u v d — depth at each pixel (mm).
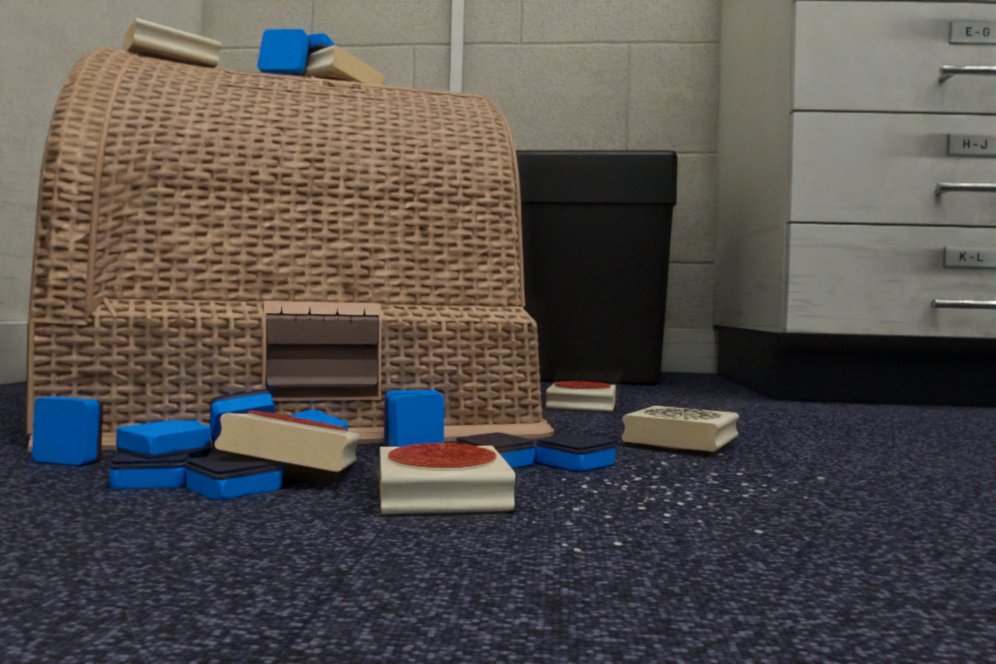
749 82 1189
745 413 894
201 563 345
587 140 1457
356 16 1491
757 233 1124
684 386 1192
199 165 642
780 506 470
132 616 284
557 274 1200
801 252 967
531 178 1191
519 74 1465
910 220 952
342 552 367
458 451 484
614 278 1189
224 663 250
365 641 270
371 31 1489
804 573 349
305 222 666
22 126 1018
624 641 275
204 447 514
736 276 1254
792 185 965
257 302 648
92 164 597
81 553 351
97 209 597
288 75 751
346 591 317
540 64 1460
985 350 1014
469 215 712
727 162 1342
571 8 1450
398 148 699
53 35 1072
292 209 663
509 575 341
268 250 655
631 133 1449
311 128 681
